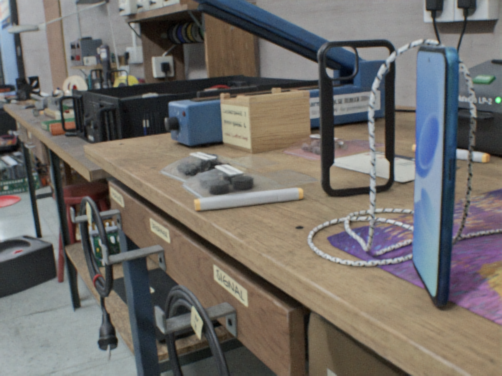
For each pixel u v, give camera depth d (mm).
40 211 3716
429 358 304
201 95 1004
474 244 450
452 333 321
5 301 2367
